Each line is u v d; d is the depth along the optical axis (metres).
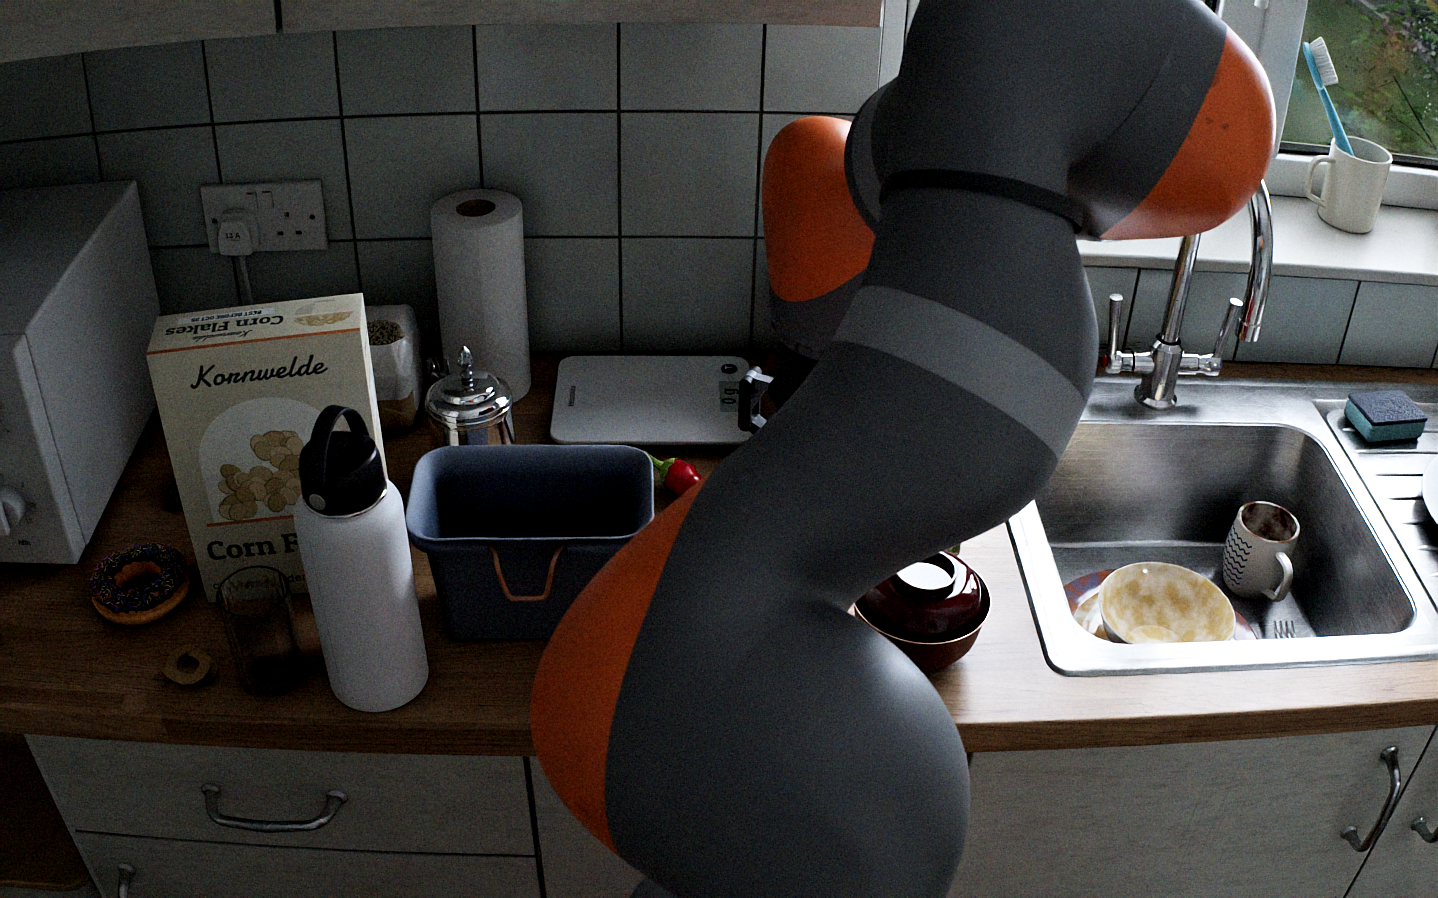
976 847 1.303
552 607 1.198
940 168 0.670
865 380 0.665
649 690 0.644
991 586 1.306
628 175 1.479
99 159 1.422
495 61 1.389
